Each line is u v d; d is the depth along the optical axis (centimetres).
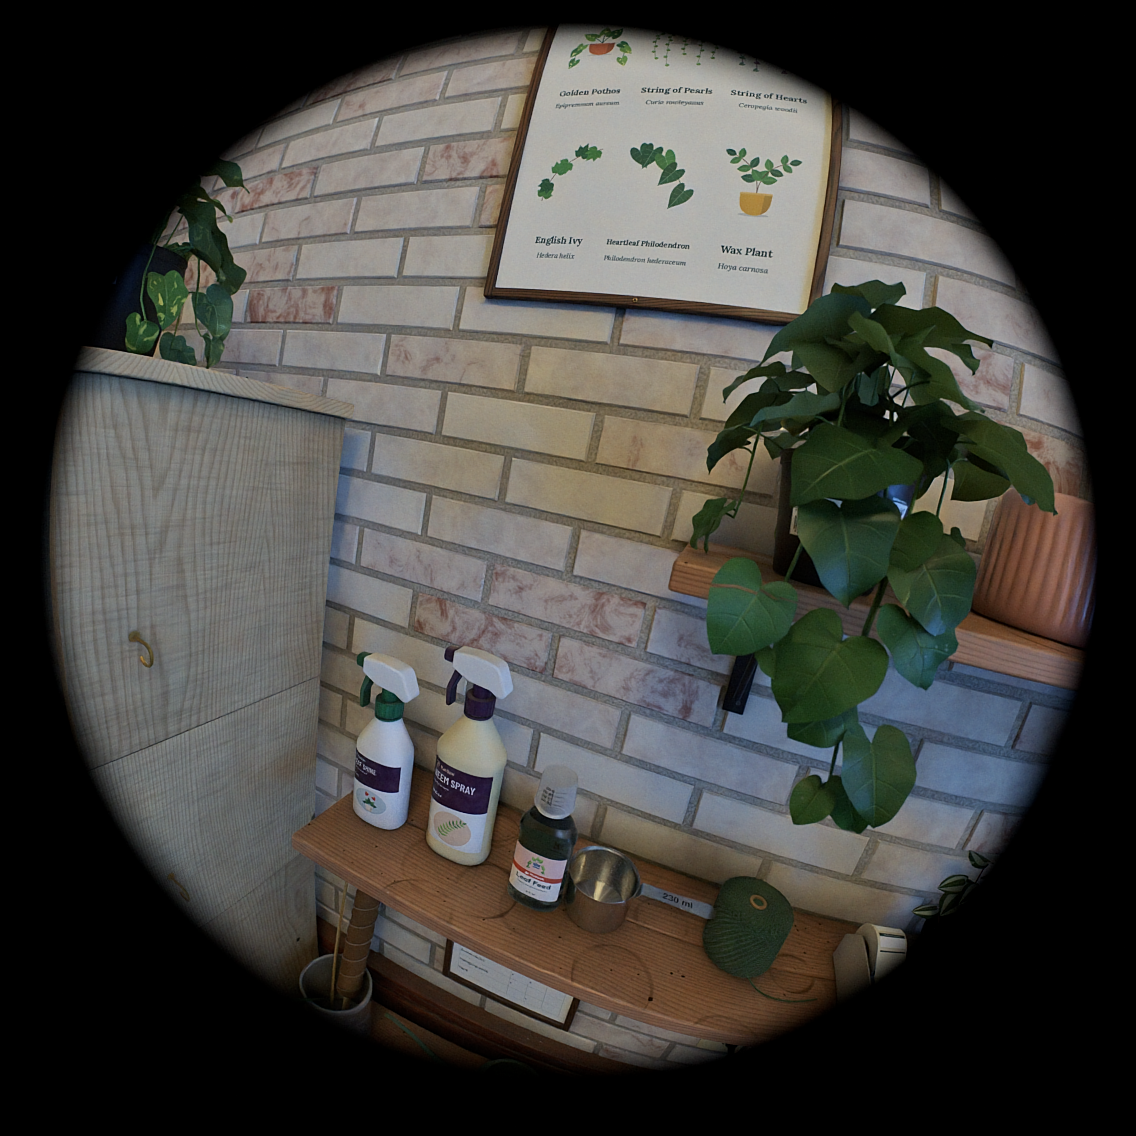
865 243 42.3
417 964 72.4
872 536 22.2
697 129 45.4
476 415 57.8
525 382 55.5
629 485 52.6
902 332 25.8
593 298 50.5
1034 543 28.9
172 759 44.1
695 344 48.9
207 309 53.1
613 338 51.8
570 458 54.6
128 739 38.8
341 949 74.4
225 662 49.2
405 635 65.0
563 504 55.4
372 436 63.6
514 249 53.5
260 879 58.9
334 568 67.6
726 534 49.9
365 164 59.8
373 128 59.0
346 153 60.9
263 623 53.4
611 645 55.5
